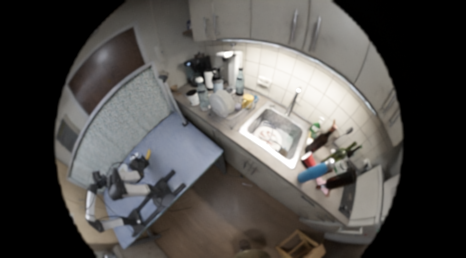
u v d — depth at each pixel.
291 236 0.782
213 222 1.033
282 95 0.737
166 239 0.802
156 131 0.872
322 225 0.475
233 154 0.951
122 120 0.541
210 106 0.716
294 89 0.614
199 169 0.664
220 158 0.804
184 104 0.861
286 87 0.655
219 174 1.400
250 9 0.155
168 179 0.608
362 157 0.305
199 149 0.748
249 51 0.608
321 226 0.505
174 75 0.946
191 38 0.710
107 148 0.464
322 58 0.171
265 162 0.543
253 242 0.844
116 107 0.434
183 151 0.742
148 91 0.636
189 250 0.753
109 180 0.184
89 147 0.249
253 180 1.108
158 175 0.632
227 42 0.634
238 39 0.370
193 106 0.831
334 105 0.414
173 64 0.830
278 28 0.191
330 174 0.446
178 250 0.724
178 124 0.900
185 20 0.447
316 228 0.646
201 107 0.760
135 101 0.582
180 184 0.577
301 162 0.524
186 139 0.801
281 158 0.547
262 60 0.611
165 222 0.968
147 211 0.466
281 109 0.780
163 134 0.844
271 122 0.877
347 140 0.429
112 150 0.528
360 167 0.339
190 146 0.764
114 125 0.477
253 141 0.615
